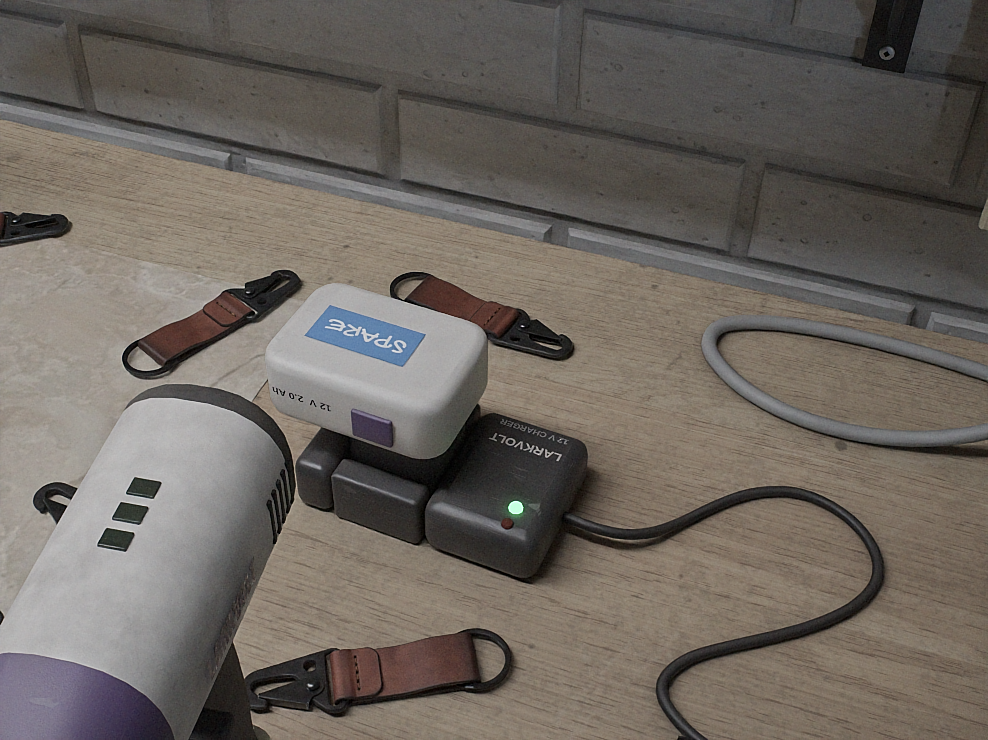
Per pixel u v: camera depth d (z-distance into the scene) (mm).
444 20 719
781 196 718
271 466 357
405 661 538
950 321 735
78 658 293
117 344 691
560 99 732
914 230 703
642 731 521
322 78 776
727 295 734
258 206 790
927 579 582
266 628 555
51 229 759
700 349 698
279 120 808
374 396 542
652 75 696
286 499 369
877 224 708
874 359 695
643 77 699
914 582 581
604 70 704
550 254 760
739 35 668
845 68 655
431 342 565
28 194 796
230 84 802
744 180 725
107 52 820
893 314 744
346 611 563
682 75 690
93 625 300
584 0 686
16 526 594
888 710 530
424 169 794
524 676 539
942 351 689
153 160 827
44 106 879
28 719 283
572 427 651
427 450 552
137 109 844
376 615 561
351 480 581
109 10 797
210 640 322
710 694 534
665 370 685
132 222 776
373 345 562
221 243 761
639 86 703
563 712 527
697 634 557
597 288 736
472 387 567
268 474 355
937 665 547
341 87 774
